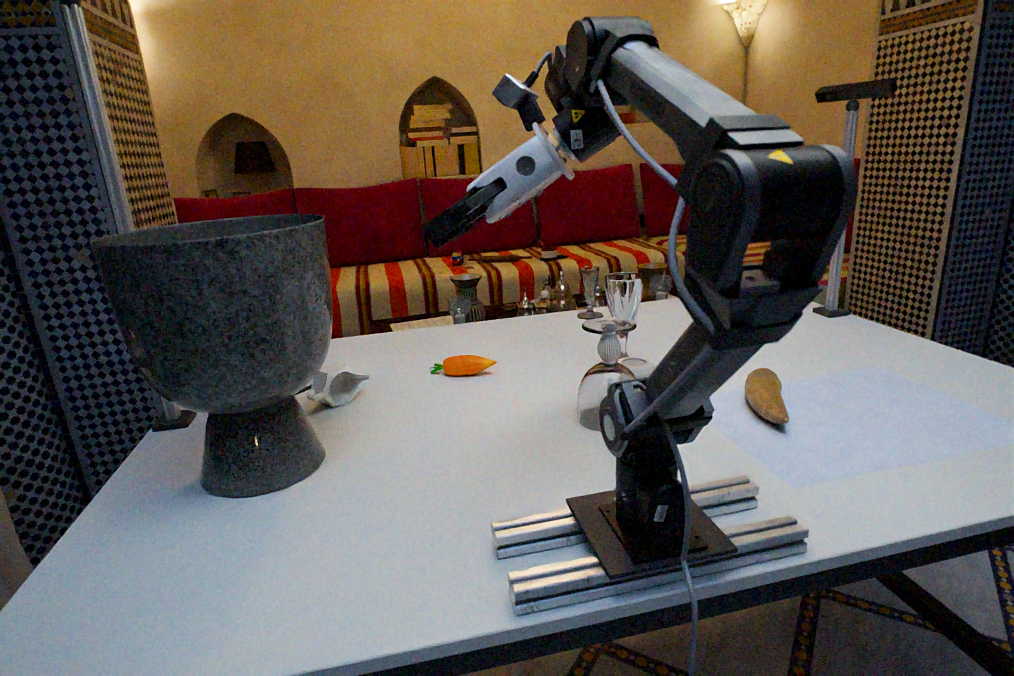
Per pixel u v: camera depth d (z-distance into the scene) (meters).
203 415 1.064
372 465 0.853
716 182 0.357
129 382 1.543
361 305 3.026
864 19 3.003
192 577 0.638
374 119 3.563
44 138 1.344
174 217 1.811
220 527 0.725
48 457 1.494
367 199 3.537
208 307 0.661
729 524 0.670
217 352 0.682
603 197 3.820
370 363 1.282
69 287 1.446
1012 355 2.124
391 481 0.808
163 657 0.533
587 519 0.639
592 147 0.610
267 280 0.687
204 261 0.644
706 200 0.370
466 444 0.898
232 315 0.673
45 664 0.532
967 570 1.611
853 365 1.099
